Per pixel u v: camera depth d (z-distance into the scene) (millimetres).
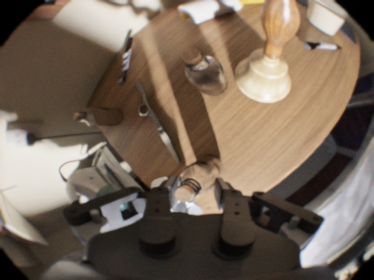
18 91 73
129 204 82
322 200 166
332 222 129
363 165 92
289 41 112
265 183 174
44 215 381
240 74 149
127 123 245
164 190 90
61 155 340
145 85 217
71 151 377
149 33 194
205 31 159
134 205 82
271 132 161
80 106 285
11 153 117
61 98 210
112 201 64
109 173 340
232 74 164
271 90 133
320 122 128
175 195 110
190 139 205
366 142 99
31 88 107
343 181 138
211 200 210
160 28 184
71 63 160
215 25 149
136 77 221
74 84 215
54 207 458
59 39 78
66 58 137
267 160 169
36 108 155
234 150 184
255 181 179
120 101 244
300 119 141
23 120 131
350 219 97
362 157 103
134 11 134
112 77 246
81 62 180
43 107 175
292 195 909
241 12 120
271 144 164
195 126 198
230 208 56
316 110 128
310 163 631
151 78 210
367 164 84
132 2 101
